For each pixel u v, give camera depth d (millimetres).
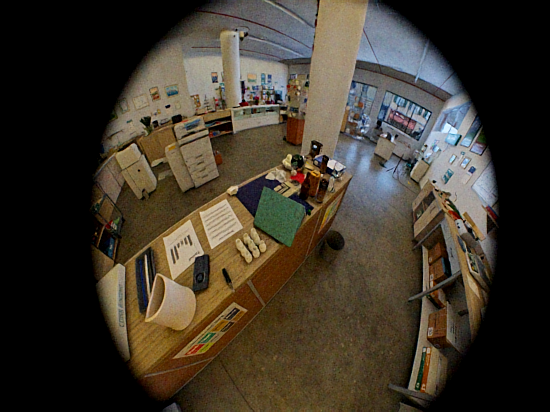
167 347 273
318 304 1257
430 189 1905
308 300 1276
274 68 8089
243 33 1696
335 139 2430
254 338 991
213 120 4075
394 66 3485
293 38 3745
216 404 572
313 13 2018
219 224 661
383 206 2542
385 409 580
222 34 2722
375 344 994
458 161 1681
